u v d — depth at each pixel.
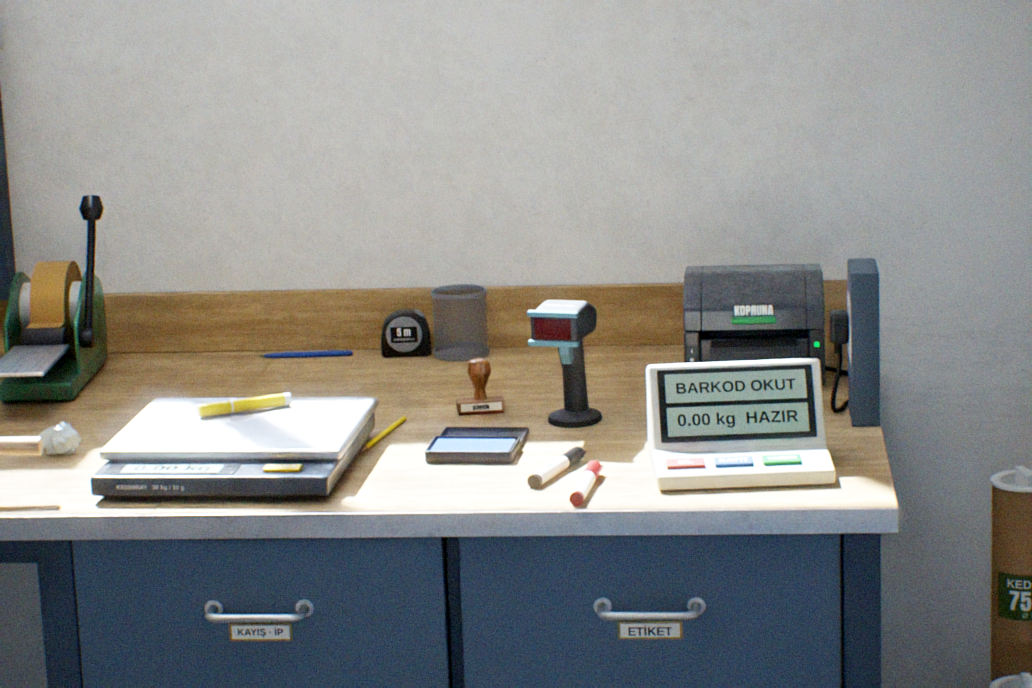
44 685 3.894
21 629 3.875
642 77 3.592
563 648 2.933
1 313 3.738
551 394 3.392
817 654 2.907
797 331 3.366
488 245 3.669
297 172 3.670
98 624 2.979
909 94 3.564
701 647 2.918
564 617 2.924
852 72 3.564
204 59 3.644
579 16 3.581
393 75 3.624
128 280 3.731
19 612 3.869
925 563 3.720
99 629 2.981
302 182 3.673
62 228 3.722
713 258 3.644
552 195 3.644
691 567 2.896
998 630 3.169
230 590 2.954
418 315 3.629
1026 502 3.108
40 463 3.143
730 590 2.898
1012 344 3.633
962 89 3.555
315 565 2.937
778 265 3.495
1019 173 3.575
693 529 2.851
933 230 3.605
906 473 3.691
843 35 3.553
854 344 3.145
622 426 3.214
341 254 3.693
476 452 3.062
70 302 3.551
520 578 2.918
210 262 3.713
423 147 3.645
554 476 2.998
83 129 3.684
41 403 3.450
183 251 3.713
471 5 3.591
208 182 3.686
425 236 3.675
